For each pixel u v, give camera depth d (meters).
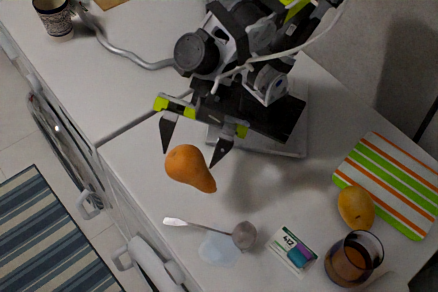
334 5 0.726
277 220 0.778
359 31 1.017
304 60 1.021
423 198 0.819
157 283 0.893
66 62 0.969
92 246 1.573
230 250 0.740
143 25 1.056
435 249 0.765
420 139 1.043
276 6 0.614
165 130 0.662
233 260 0.730
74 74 0.950
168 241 0.743
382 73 1.029
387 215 0.794
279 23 0.634
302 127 0.887
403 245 0.765
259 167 0.841
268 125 0.874
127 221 1.135
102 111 0.896
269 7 0.615
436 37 0.859
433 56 0.889
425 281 0.789
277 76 0.762
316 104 0.944
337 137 0.895
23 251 1.545
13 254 1.536
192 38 0.583
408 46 0.927
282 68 0.751
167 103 0.654
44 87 0.991
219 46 0.613
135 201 0.790
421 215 0.798
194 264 0.722
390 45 0.965
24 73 1.281
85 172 1.114
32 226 1.602
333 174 0.838
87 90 0.926
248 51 0.609
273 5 0.615
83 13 1.036
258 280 0.714
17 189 1.686
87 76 0.949
